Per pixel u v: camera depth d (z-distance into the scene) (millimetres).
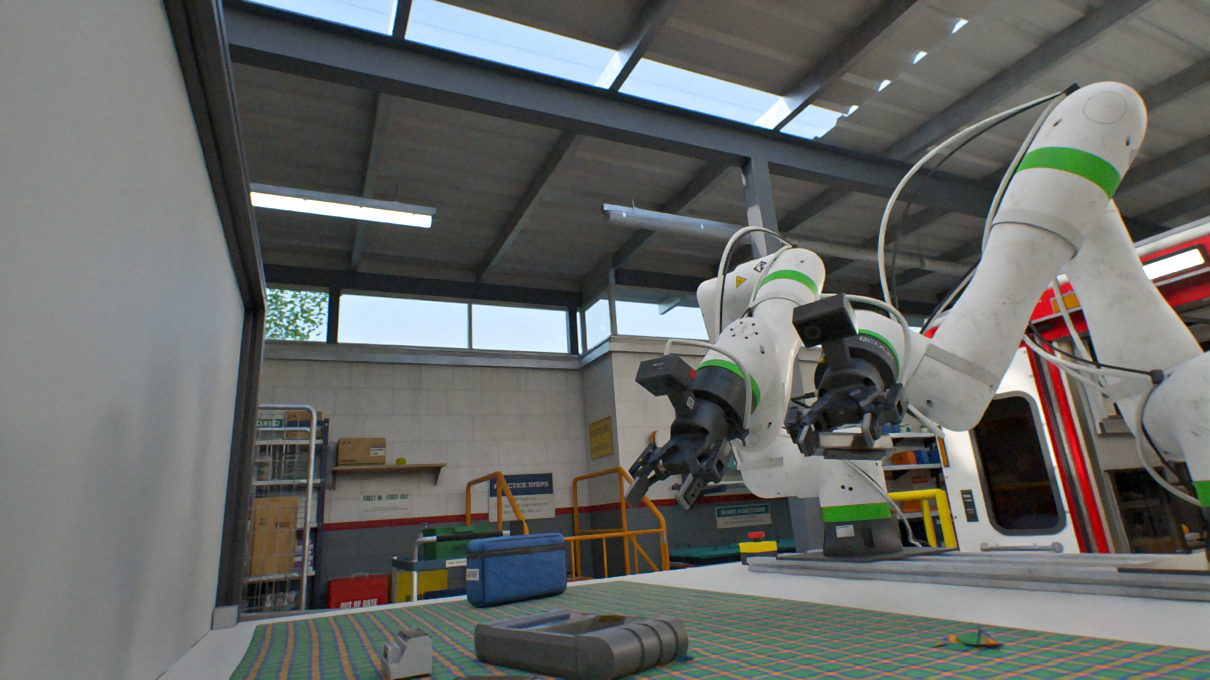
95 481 485
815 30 3344
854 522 1259
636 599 1114
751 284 1362
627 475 4830
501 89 3217
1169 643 553
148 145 570
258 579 4212
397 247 5490
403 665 631
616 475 5386
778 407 1006
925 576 1047
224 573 1216
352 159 4166
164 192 636
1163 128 4601
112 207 484
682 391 839
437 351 5653
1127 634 597
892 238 5821
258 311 1373
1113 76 3917
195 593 967
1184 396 785
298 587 4699
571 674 580
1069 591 849
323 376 5188
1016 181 912
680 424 858
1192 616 651
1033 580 896
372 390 5321
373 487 5111
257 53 2696
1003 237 894
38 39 348
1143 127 866
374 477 5136
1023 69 3668
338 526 4925
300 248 5370
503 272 6205
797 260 1307
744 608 921
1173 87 3946
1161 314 943
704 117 3749
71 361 423
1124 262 981
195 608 976
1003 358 861
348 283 5513
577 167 4464
